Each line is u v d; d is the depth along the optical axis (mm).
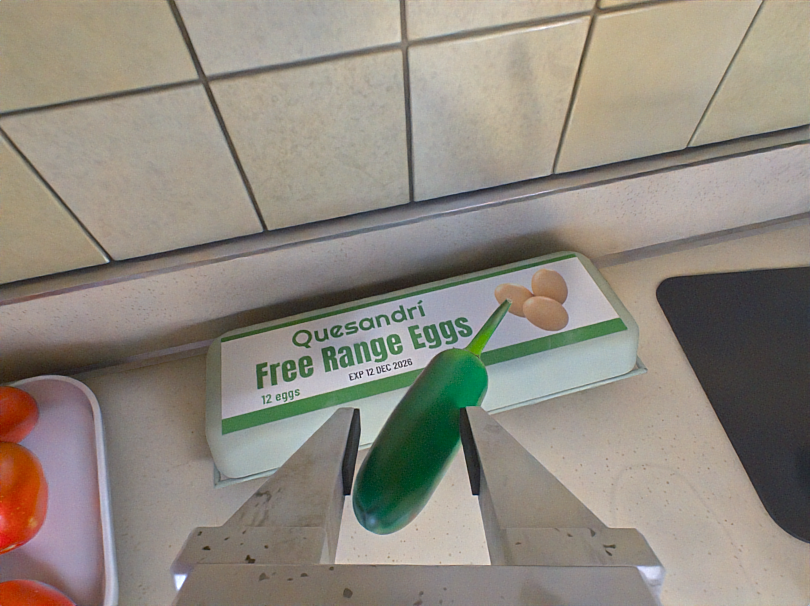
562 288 308
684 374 337
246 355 294
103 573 277
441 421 153
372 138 277
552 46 255
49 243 288
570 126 300
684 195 363
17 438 316
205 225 302
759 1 259
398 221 318
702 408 320
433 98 264
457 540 281
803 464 288
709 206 381
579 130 304
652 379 337
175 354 383
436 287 317
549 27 246
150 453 331
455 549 278
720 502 282
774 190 383
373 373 279
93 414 323
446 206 324
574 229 368
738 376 328
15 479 276
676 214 381
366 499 130
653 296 383
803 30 280
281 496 108
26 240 282
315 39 226
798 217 421
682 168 336
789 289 372
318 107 254
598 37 256
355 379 277
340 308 313
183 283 324
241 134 257
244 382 282
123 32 207
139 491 315
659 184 347
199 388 362
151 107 235
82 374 377
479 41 244
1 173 246
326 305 379
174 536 295
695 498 285
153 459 328
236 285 337
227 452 261
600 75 275
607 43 260
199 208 291
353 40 230
